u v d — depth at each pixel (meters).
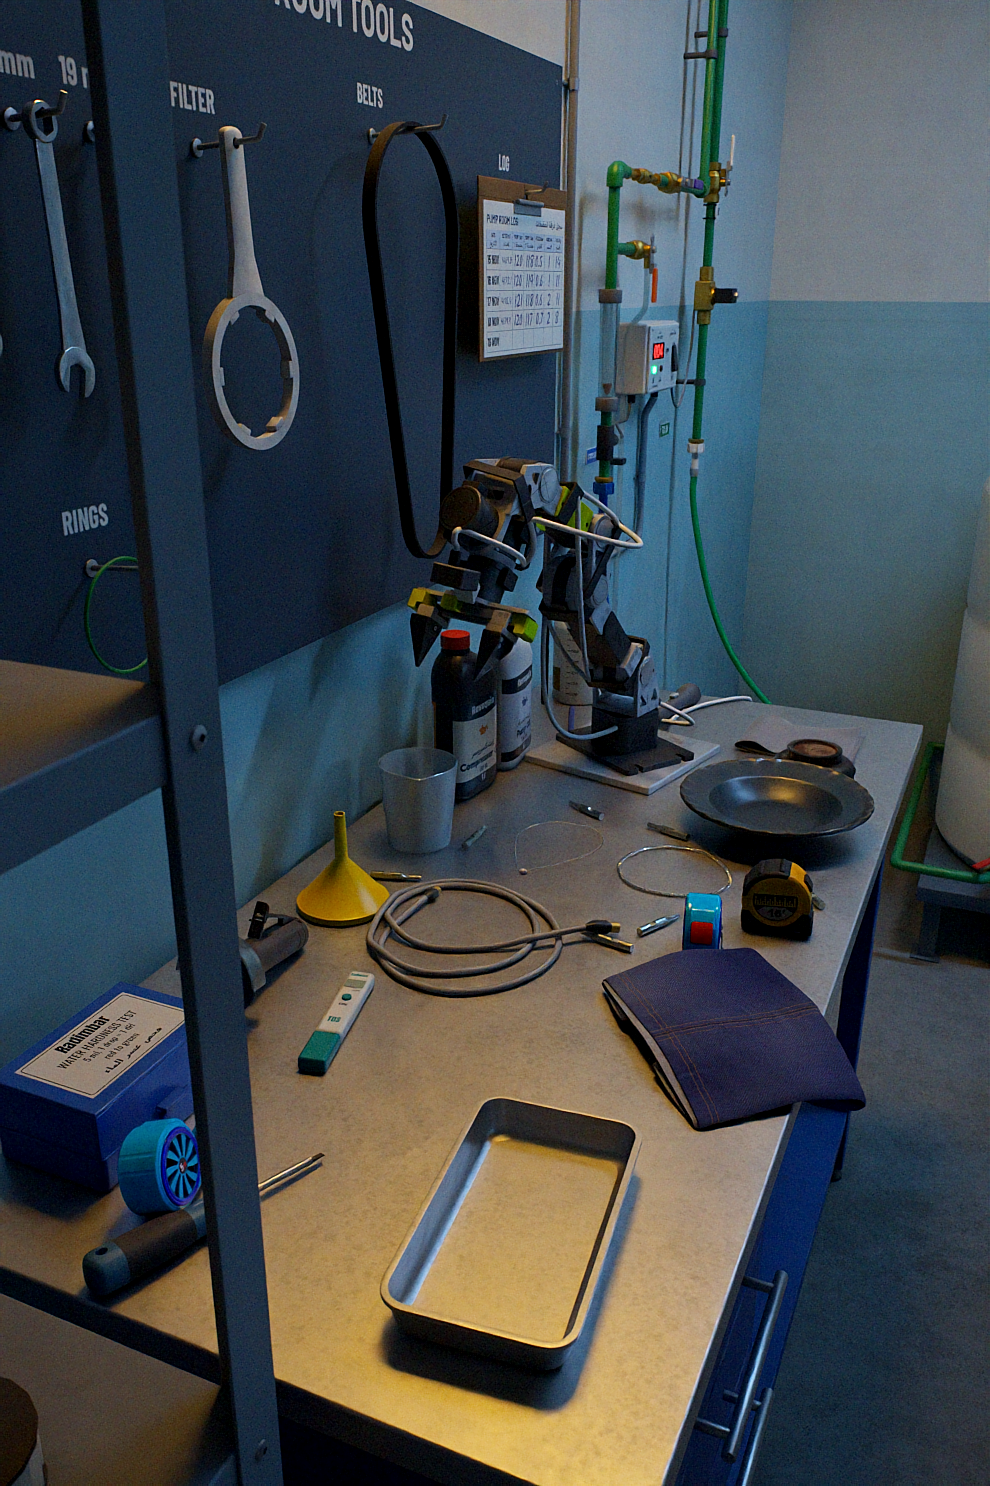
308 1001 1.210
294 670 1.444
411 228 1.500
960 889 2.906
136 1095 0.968
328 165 1.317
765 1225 1.923
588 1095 1.071
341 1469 0.912
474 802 1.673
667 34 2.311
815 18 3.153
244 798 1.388
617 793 1.704
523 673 1.763
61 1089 0.953
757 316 3.324
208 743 0.531
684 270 2.640
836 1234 2.125
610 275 2.062
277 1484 0.699
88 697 0.522
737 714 2.017
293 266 1.286
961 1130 2.387
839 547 3.567
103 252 1.032
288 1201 0.947
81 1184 0.960
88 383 0.983
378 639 1.623
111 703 0.514
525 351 1.781
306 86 1.259
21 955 1.097
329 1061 1.106
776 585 3.680
